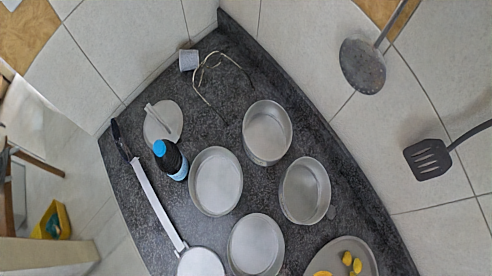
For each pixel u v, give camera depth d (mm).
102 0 283
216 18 600
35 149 1358
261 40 494
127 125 508
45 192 1203
